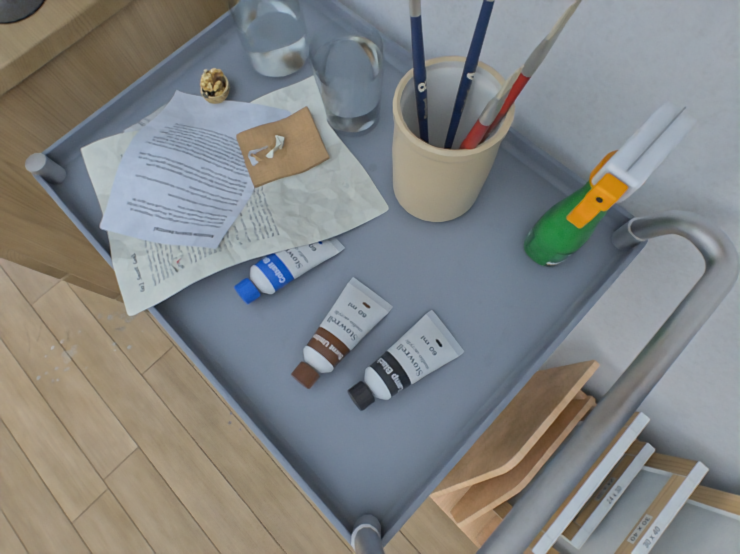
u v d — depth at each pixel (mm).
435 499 1031
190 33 585
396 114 331
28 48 452
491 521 1004
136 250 428
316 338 386
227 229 418
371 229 445
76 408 1186
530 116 455
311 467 380
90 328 1253
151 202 437
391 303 420
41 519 1106
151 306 409
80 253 711
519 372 392
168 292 406
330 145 475
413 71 330
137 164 441
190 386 1188
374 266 433
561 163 432
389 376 369
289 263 412
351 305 405
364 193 457
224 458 1128
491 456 775
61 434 1167
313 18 534
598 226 434
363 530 332
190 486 1112
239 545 1065
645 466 774
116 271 421
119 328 1249
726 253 329
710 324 483
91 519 1100
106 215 441
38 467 1145
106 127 497
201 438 1146
